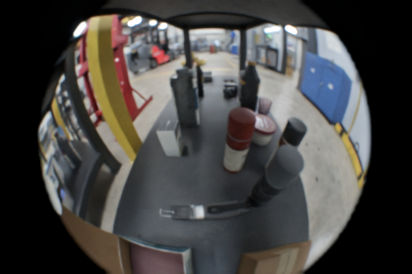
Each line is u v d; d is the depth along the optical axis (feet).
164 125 1.184
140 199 0.961
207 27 2.689
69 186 0.724
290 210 0.751
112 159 1.764
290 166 0.458
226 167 1.145
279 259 0.225
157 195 1.015
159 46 11.554
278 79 6.918
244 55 3.200
